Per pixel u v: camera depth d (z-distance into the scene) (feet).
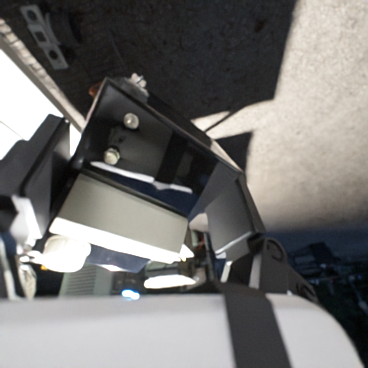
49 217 0.229
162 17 2.222
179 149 0.248
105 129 0.219
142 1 2.089
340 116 3.760
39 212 0.192
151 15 2.198
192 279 4.641
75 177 0.246
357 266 30.396
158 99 0.332
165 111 0.266
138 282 2.640
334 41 2.590
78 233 0.245
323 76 3.011
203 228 9.233
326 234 12.431
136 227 0.275
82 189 0.244
